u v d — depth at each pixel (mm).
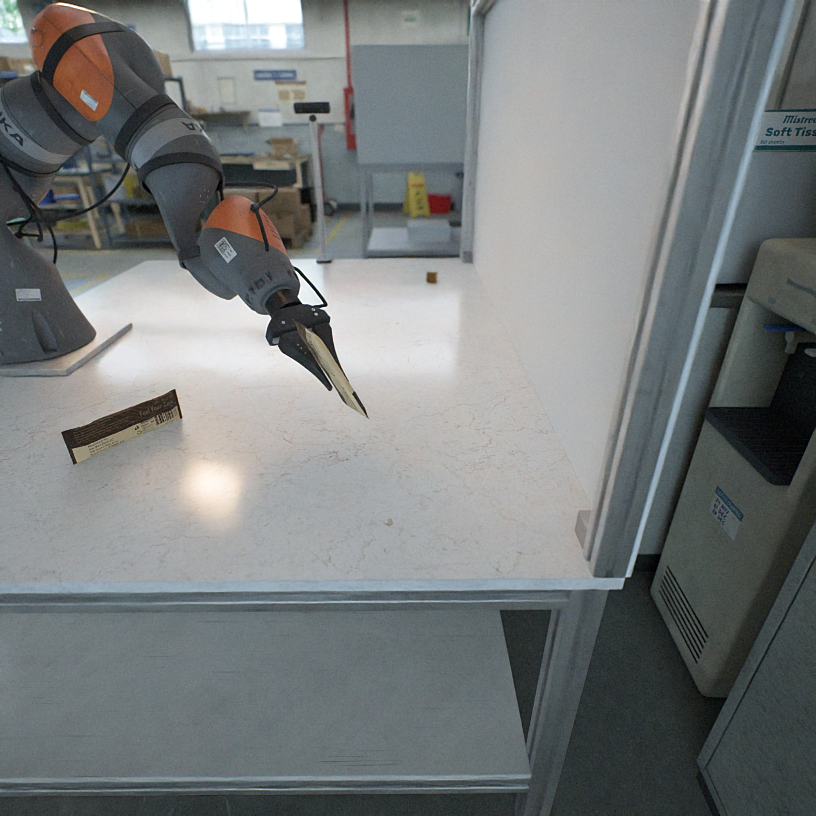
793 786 756
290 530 675
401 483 762
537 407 963
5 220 1053
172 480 772
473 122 1783
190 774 838
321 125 6947
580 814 984
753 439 993
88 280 4438
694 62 380
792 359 1048
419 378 1076
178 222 855
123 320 1413
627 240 590
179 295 1618
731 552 1051
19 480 775
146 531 676
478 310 1466
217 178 897
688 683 1212
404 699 945
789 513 900
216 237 825
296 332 802
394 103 3841
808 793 727
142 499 734
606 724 1131
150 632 1074
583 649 680
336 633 1069
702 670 1156
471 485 756
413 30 6795
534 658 1271
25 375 1098
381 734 891
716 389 1111
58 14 771
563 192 828
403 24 6717
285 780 841
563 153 826
